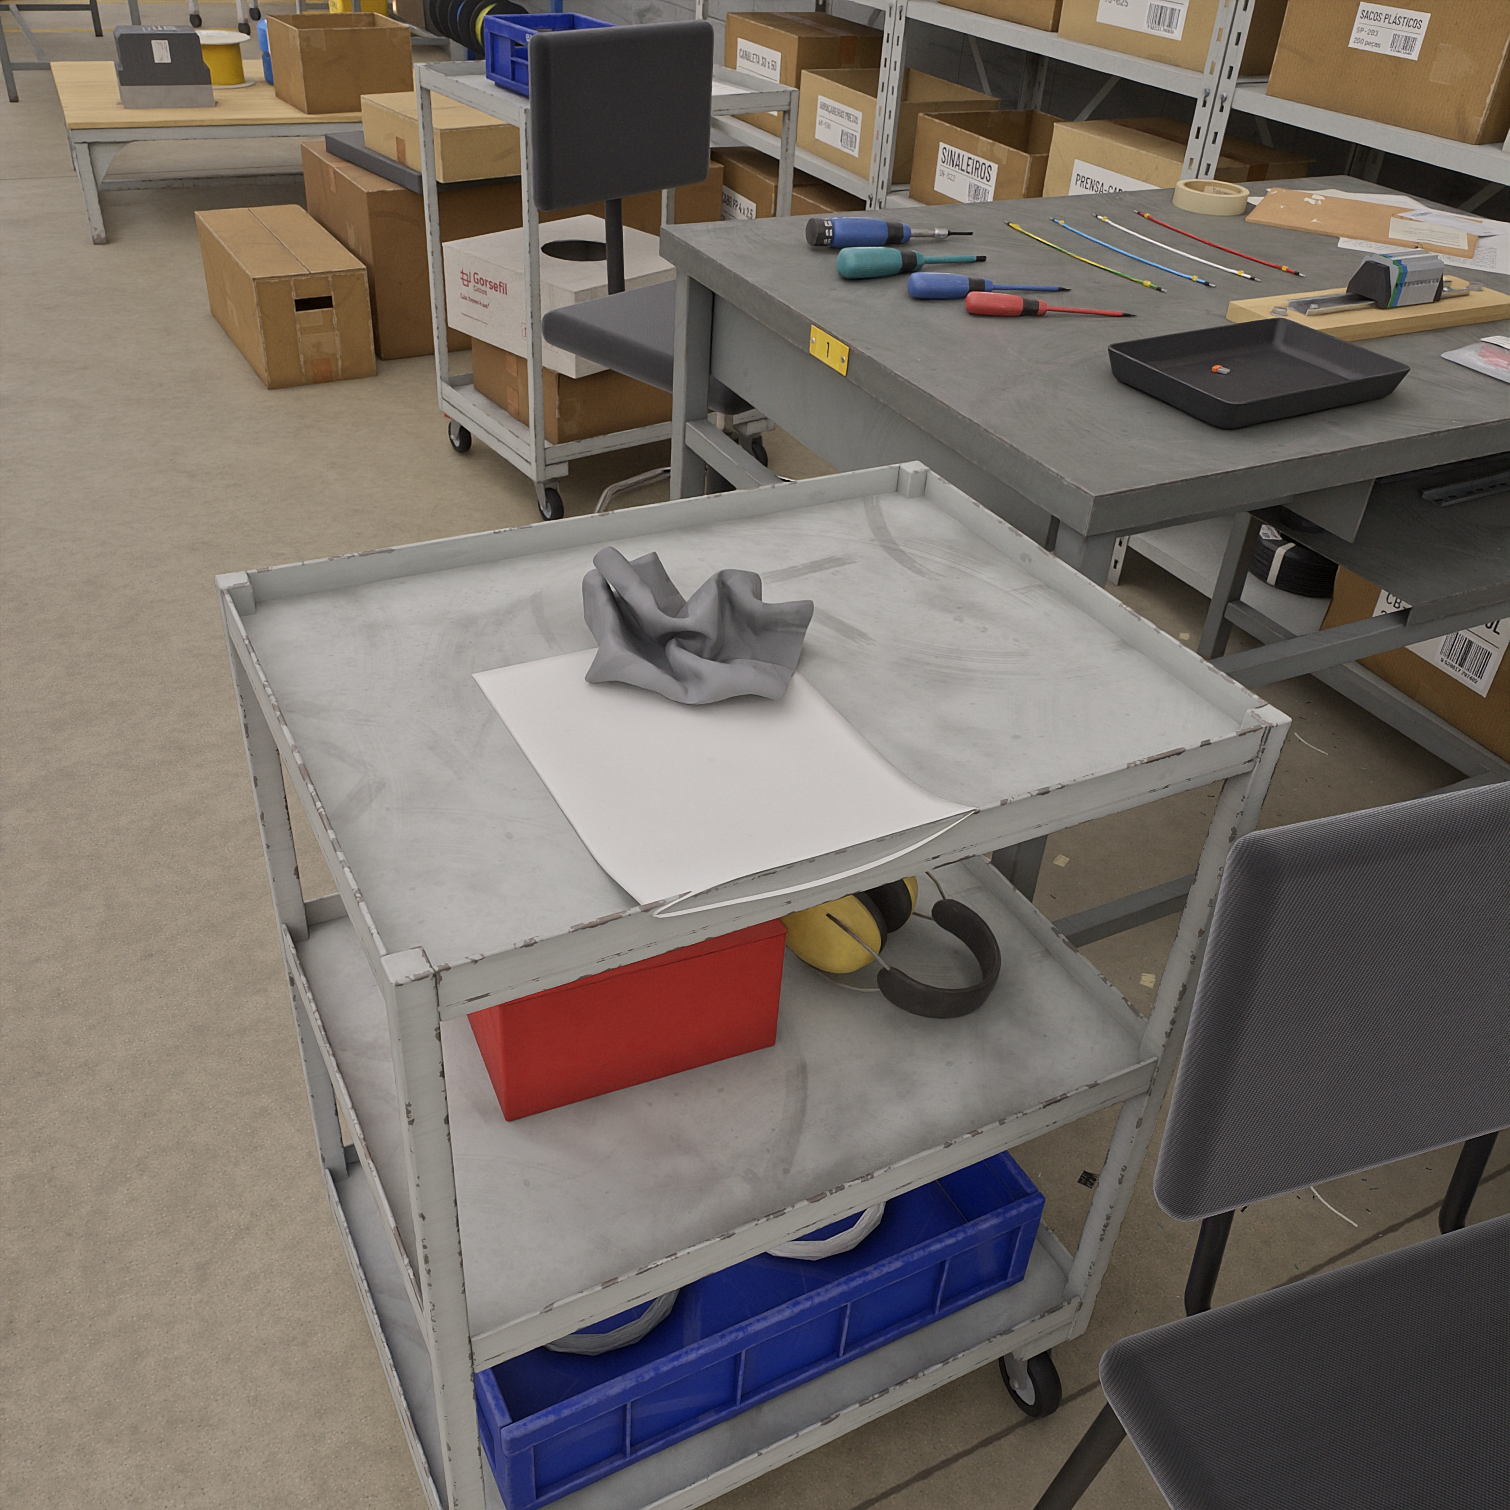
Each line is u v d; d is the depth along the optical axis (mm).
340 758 859
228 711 2255
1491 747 2152
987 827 825
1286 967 768
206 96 4344
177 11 8075
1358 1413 871
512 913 752
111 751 2148
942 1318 1267
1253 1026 783
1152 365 1308
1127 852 2090
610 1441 1108
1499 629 2097
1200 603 2764
